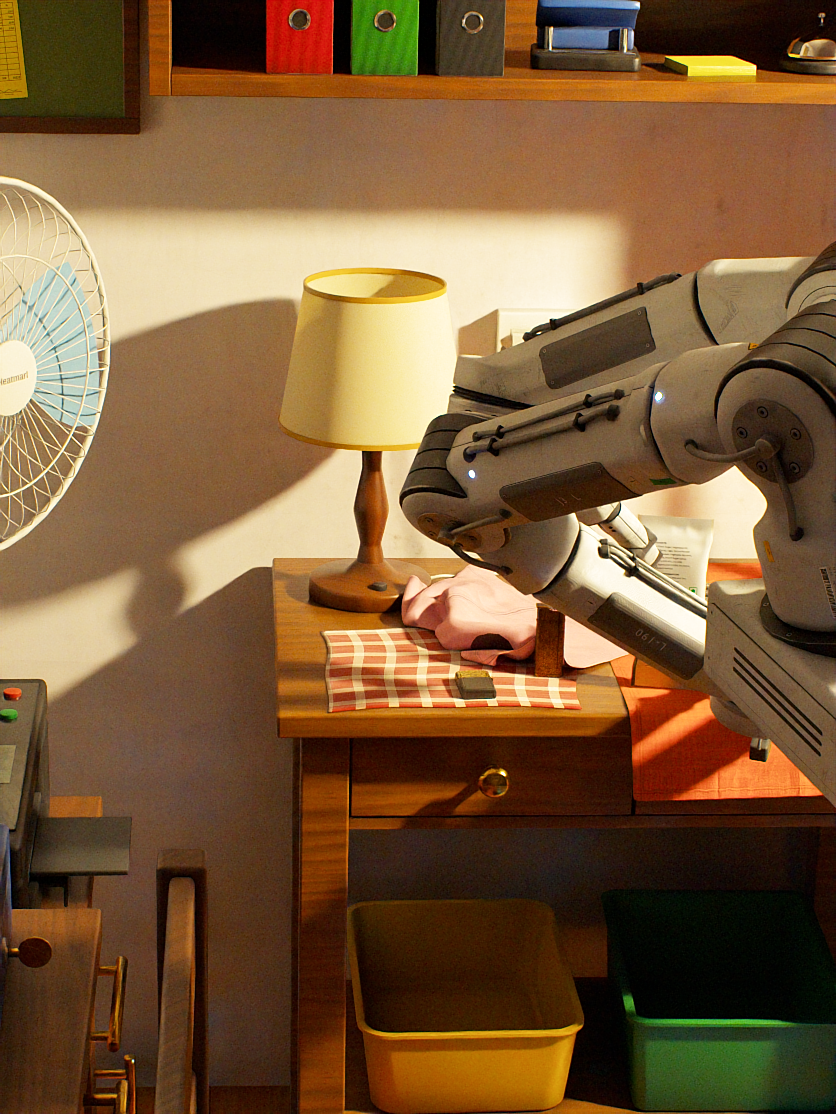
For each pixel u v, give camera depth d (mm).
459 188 2907
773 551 1850
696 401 1867
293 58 2595
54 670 3062
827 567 1825
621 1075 2912
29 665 3058
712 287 2132
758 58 2806
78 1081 1806
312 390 2757
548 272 2945
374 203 2907
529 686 2635
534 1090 2816
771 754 2567
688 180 2921
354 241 2919
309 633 2774
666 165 2914
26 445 2971
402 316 2726
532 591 2213
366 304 2718
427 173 2899
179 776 3116
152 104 2855
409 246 2925
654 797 2559
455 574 2974
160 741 3100
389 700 2588
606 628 2232
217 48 2781
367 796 2615
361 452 3000
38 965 1906
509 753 2610
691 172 2919
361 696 2597
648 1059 2809
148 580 3033
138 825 3134
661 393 1895
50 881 2300
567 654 2716
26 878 2194
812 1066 2818
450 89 2603
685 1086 2823
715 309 2128
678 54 2823
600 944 3227
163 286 2921
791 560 1840
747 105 2898
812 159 2923
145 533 3014
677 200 2928
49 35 2811
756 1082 2824
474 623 2710
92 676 3068
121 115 2844
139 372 2952
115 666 3065
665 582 2251
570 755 2615
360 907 3063
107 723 3088
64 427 2826
